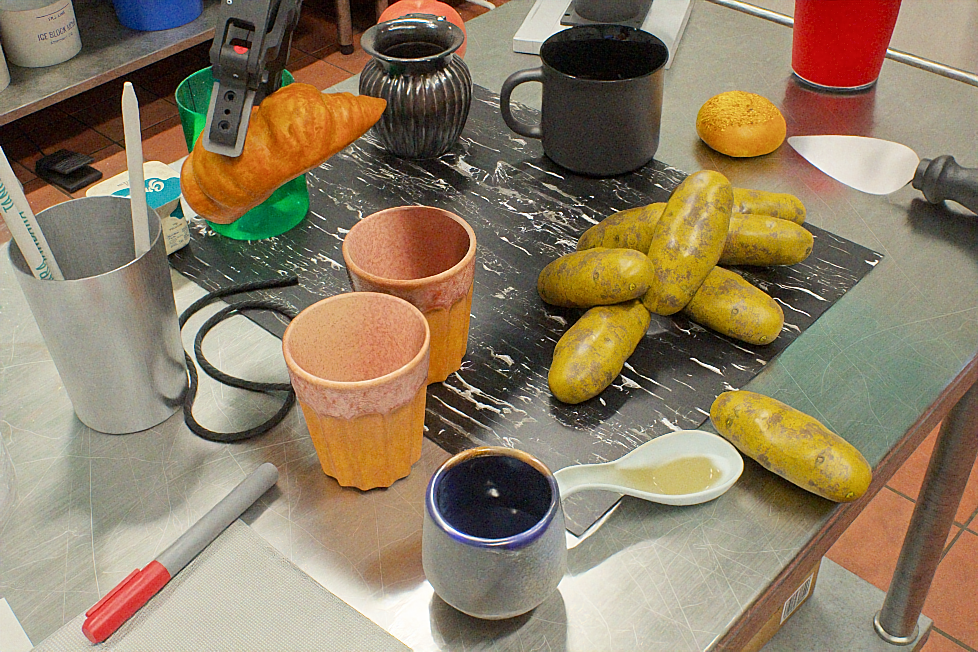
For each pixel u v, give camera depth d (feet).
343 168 3.085
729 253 2.620
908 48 7.239
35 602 1.999
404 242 2.397
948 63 7.104
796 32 3.358
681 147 3.142
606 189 2.976
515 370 2.435
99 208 2.270
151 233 2.266
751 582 1.999
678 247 2.405
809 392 2.370
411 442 2.136
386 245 2.385
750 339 2.437
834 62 3.301
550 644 1.909
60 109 9.553
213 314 2.615
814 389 2.377
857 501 2.213
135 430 2.314
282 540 2.095
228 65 1.958
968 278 2.658
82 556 2.076
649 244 2.557
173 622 1.947
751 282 2.655
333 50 10.287
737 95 3.118
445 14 3.298
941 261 2.711
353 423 2.026
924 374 2.406
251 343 2.532
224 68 1.972
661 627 1.930
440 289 2.201
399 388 2.000
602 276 2.381
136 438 2.309
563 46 3.047
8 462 2.264
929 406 2.339
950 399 2.452
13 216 1.936
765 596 2.001
